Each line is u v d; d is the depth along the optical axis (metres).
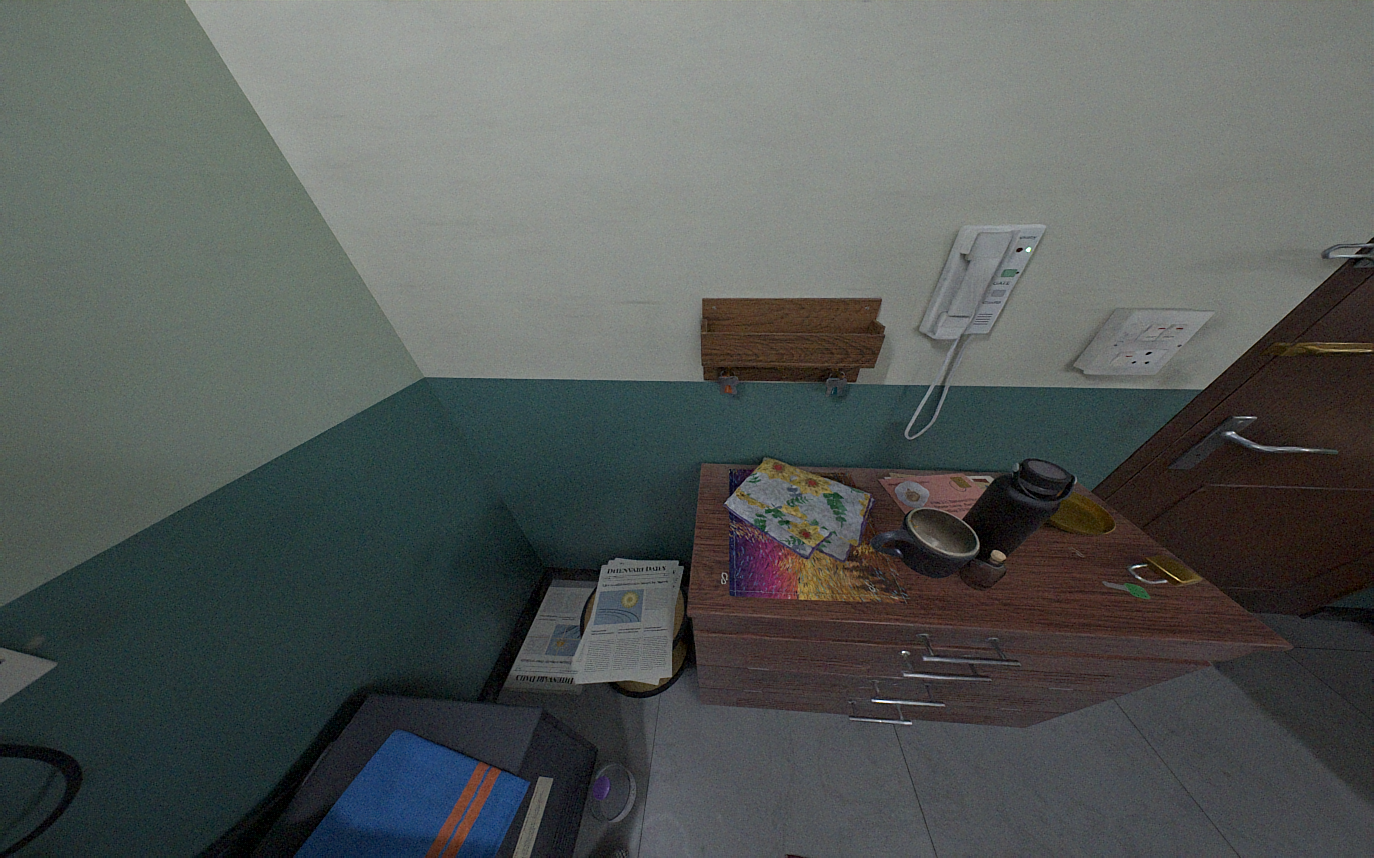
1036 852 0.703
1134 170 0.428
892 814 0.750
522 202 0.492
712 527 0.631
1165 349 0.537
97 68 0.332
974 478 0.736
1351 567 0.920
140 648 0.364
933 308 0.533
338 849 0.419
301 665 0.505
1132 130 0.405
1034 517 0.469
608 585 0.949
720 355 0.564
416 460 0.689
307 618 0.511
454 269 0.559
